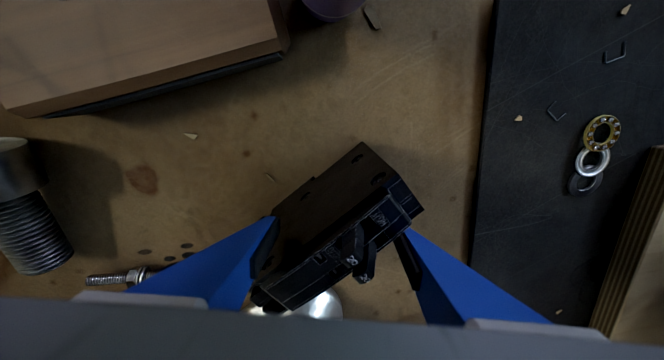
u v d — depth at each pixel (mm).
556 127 147
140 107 124
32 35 88
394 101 136
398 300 186
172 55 94
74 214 139
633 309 187
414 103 138
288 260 91
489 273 181
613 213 173
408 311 192
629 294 181
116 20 89
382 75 131
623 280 182
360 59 127
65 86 94
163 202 142
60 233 134
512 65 132
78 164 130
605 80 140
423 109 139
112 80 95
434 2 122
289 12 117
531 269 184
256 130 134
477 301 57
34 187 116
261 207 149
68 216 139
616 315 190
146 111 125
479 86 138
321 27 120
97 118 124
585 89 141
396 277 179
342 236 83
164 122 128
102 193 137
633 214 171
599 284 196
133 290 53
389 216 84
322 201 109
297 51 123
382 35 124
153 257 153
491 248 173
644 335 199
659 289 182
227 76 123
